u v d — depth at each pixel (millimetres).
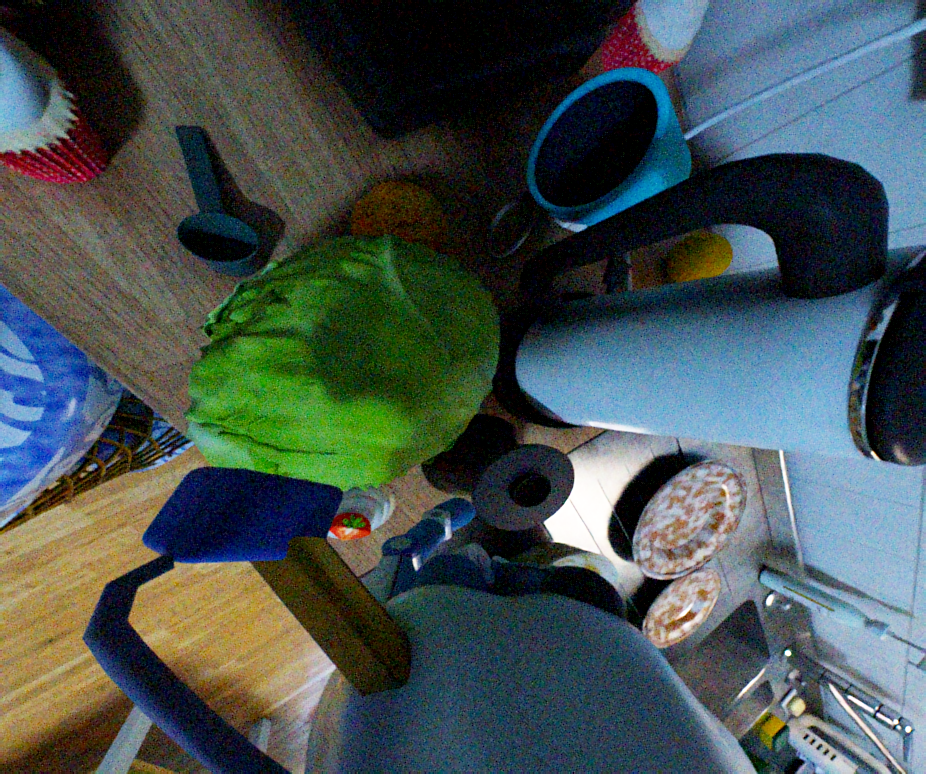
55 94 135
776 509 526
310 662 1280
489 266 265
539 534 355
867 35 214
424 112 196
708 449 443
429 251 123
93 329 184
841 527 469
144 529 970
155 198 182
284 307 96
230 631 1134
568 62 222
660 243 330
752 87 265
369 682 51
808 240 98
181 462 968
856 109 235
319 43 178
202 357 105
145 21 166
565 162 226
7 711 940
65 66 159
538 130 256
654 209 118
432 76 182
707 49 270
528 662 52
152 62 170
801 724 853
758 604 623
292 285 100
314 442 100
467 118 234
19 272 168
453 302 114
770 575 580
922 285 92
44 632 932
